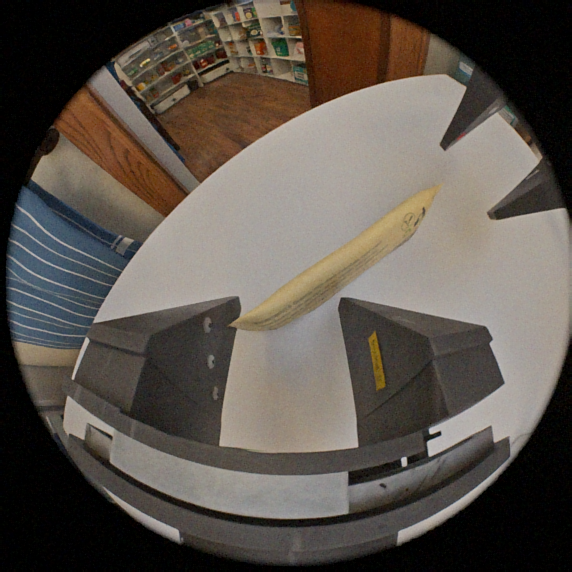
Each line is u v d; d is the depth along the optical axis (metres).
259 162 0.194
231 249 0.177
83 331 0.254
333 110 0.202
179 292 0.177
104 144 0.139
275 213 0.179
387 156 0.178
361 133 0.188
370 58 0.446
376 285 0.156
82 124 0.084
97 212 0.214
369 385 0.071
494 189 0.154
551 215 0.121
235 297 0.119
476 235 0.149
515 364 0.112
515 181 0.149
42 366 0.184
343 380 0.145
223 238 0.181
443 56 0.257
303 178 0.183
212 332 0.080
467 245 0.149
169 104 1.570
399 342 0.052
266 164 0.192
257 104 1.328
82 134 0.096
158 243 0.192
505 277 0.135
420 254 0.155
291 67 1.269
